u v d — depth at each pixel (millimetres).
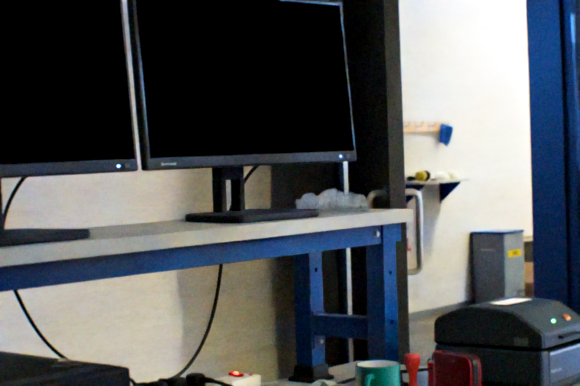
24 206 4088
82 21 2237
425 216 10466
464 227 10898
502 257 10768
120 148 2282
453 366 2072
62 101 2186
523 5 11656
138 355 4456
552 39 6843
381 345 2729
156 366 4520
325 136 2674
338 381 2846
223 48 2500
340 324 2802
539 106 6912
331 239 2592
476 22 11055
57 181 4190
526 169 11674
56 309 4185
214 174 2585
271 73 2583
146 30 2372
